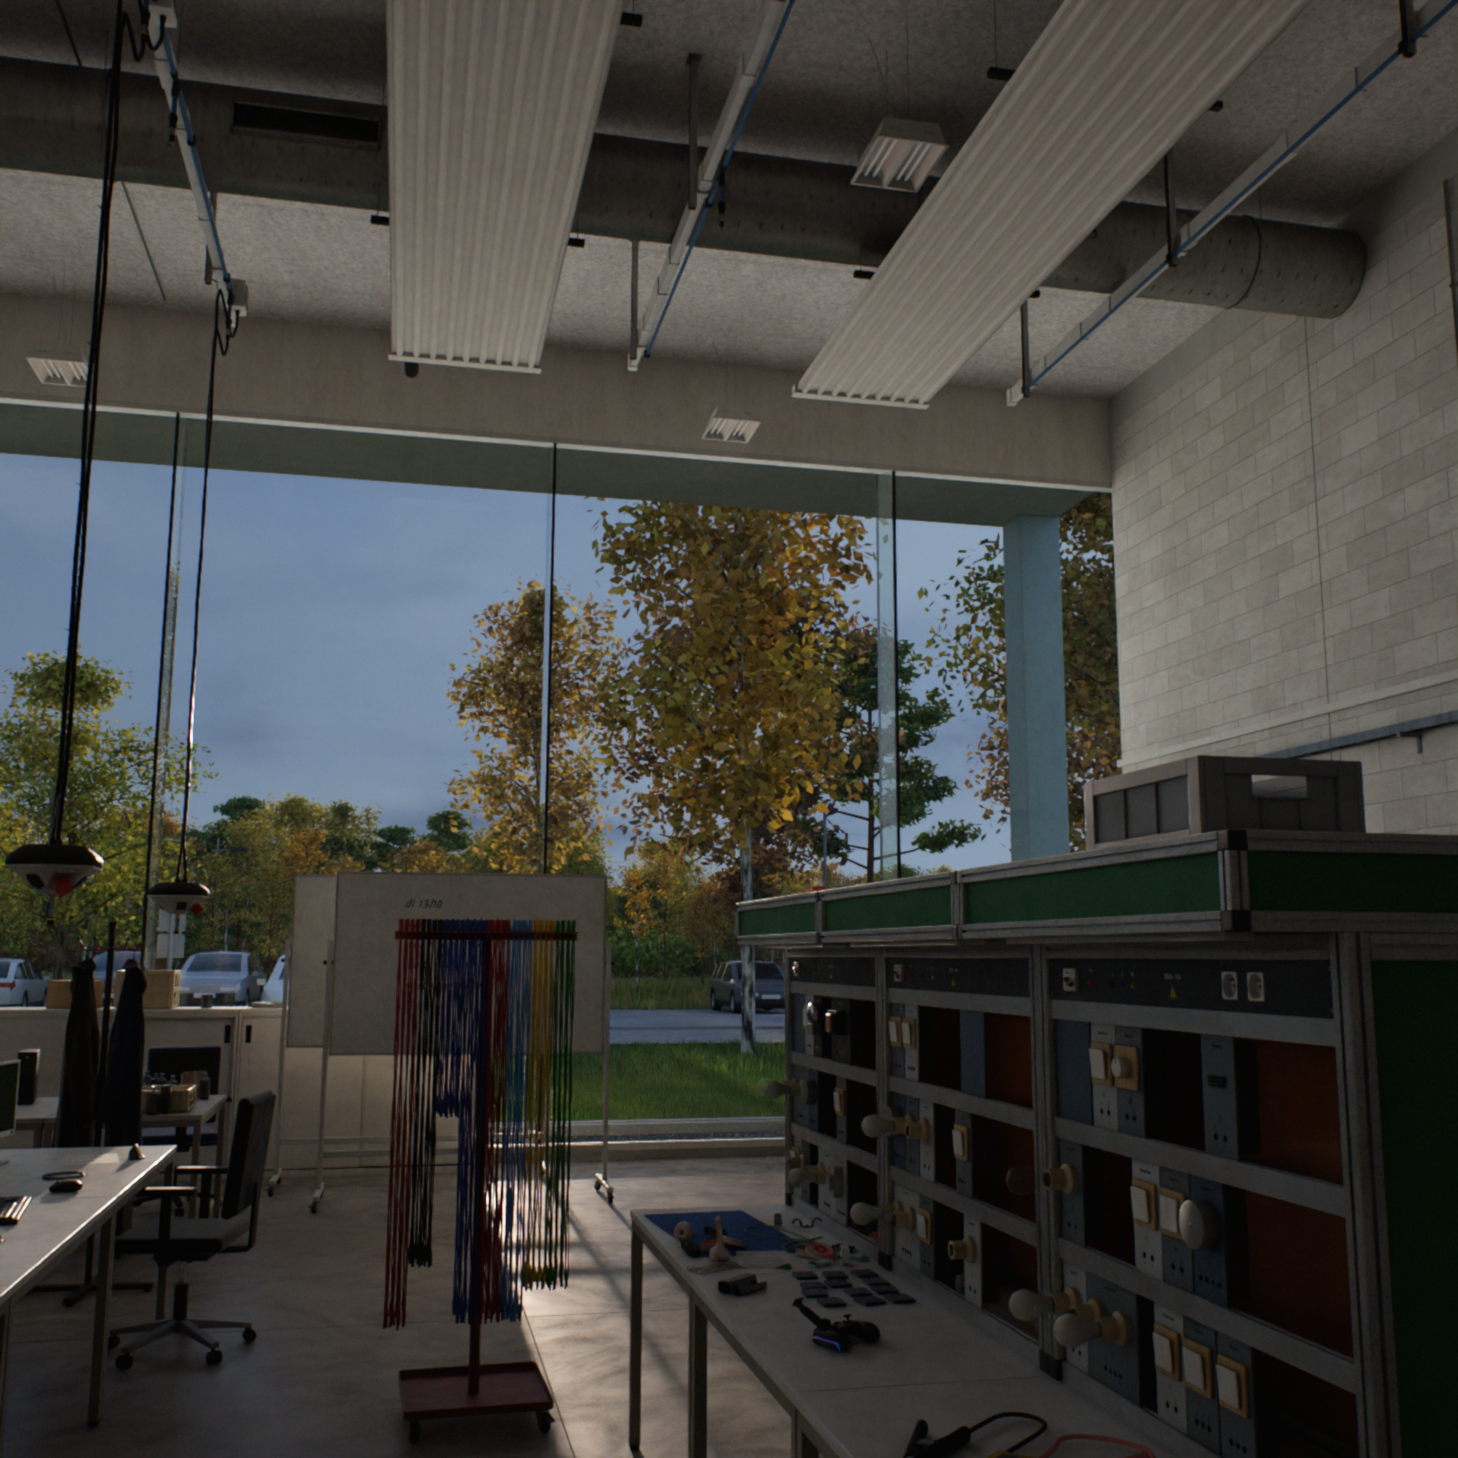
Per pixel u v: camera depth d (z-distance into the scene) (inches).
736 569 887.22
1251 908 80.84
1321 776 92.52
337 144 324.55
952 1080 159.09
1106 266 370.17
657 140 357.84
